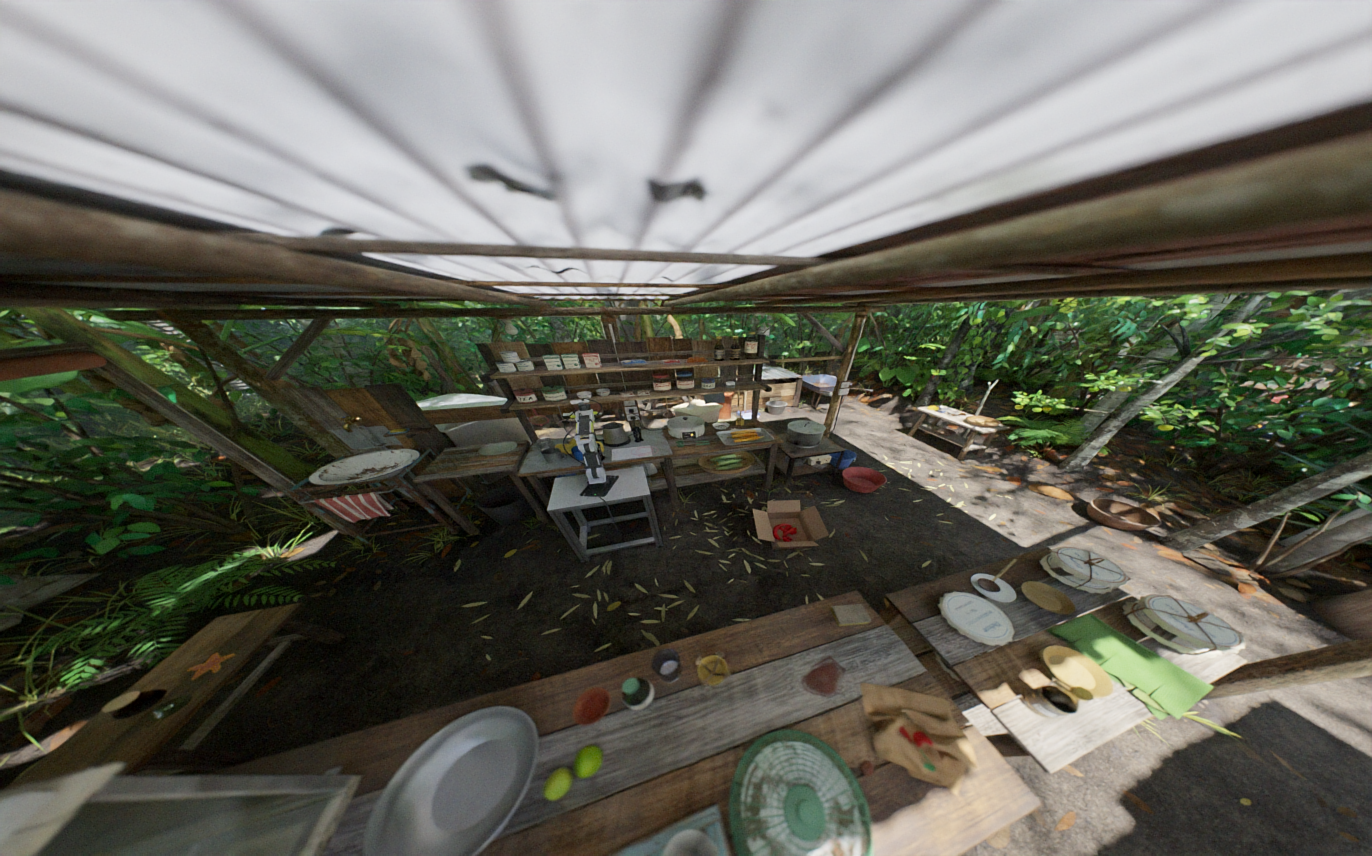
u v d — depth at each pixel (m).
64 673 1.228
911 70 0.136
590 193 0.292
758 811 0.613
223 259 0.303
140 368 1.875
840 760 0.656
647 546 2.047
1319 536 1.726
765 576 1.833
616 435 2.122
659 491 2.617
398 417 1.960
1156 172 0.255
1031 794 0.638
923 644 1.282
